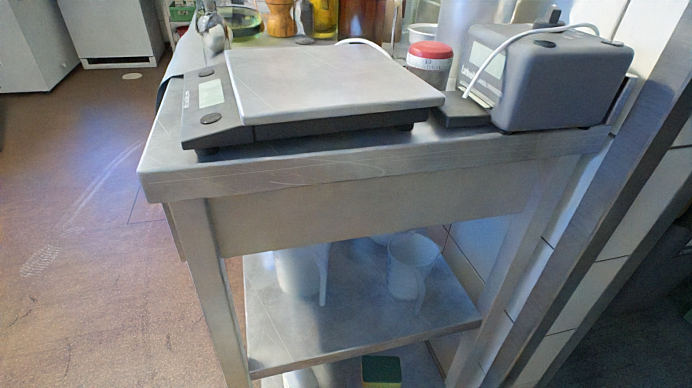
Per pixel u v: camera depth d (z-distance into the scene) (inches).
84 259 55.50
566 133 16.84
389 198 17.99
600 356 45.81
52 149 81.53
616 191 18.02
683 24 14.46
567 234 21.27
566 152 17.61
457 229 33.45
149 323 47.07
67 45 119.97
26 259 55.04
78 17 115.16
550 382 42.85
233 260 56.54
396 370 33.97
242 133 13.11
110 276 53.04
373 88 14.93
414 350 37.03
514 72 14.35
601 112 15.92
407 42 29.12
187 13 129.67
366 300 27.55
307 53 18.80
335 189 16.77
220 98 15.00
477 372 33.11
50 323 46.51
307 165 14.20
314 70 16.55
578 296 23.88
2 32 94.88
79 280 52.23
